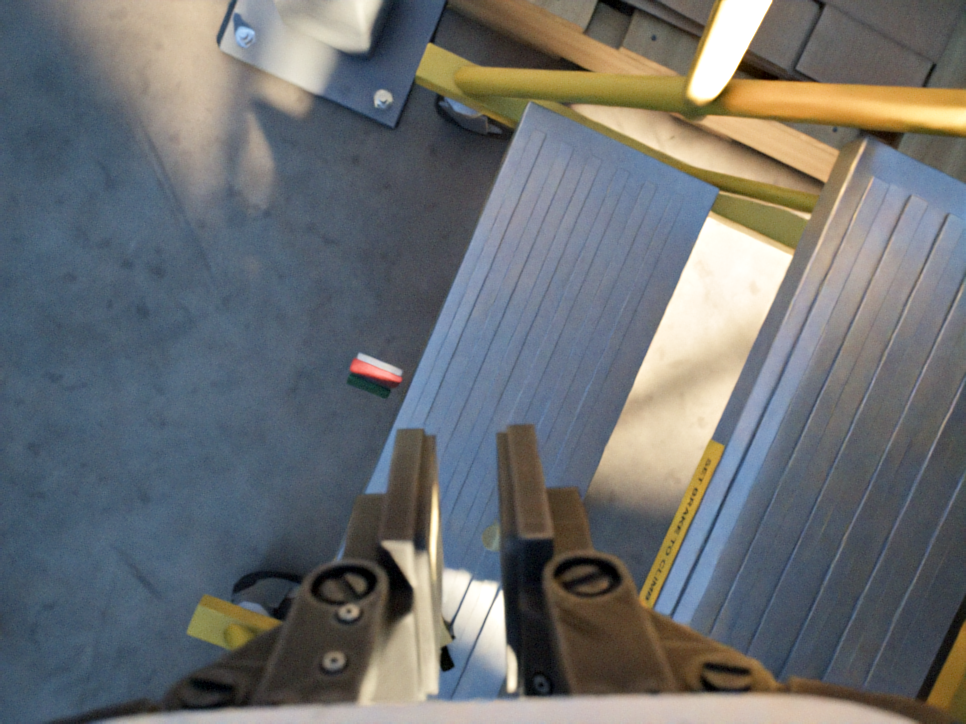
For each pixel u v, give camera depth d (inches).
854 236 18.78
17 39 34.27
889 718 3.16
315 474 37.33
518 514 4.88
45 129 34.74
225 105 35.26
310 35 34.42
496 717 3.21
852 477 19.54
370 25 31.31
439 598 5.80
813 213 19.69
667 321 37.97
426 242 36.63
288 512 37.41
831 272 18.83
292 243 36.13
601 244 27.93
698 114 22.19
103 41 34.57
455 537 28.60
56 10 34.28
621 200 27.83
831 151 33.28
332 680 3.82
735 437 19.18
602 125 30.50
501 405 28.23
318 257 36.29
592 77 24.63
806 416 19.28
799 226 31.57
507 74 27.61
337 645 4.03
